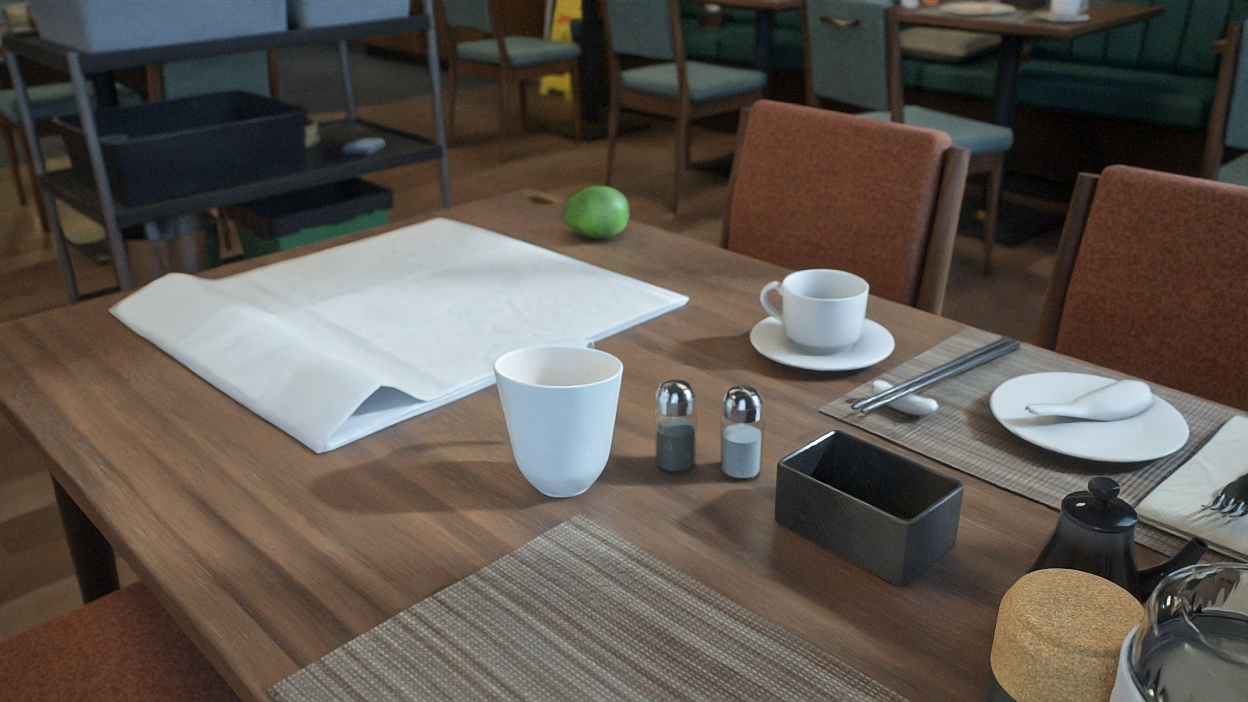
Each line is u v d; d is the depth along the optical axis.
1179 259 1.177
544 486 0.805
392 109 5.803
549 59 4.709
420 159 2.719
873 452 0.782
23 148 3.749
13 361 1.067
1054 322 1.311
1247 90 2.431
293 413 0.925
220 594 0.715
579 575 0.725
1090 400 0.900
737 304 1.173
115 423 0.942
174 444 0.905
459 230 1.406
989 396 0.957
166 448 0.899
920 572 0.721
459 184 4.391
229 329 1.065
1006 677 0.563
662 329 1.113
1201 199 1.158
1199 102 3.477
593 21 5.034
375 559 0.749
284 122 2.496
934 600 0.697
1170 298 1.186
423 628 0.677
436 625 0.679
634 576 0.723
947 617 0.681
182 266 2.510
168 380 1.020
